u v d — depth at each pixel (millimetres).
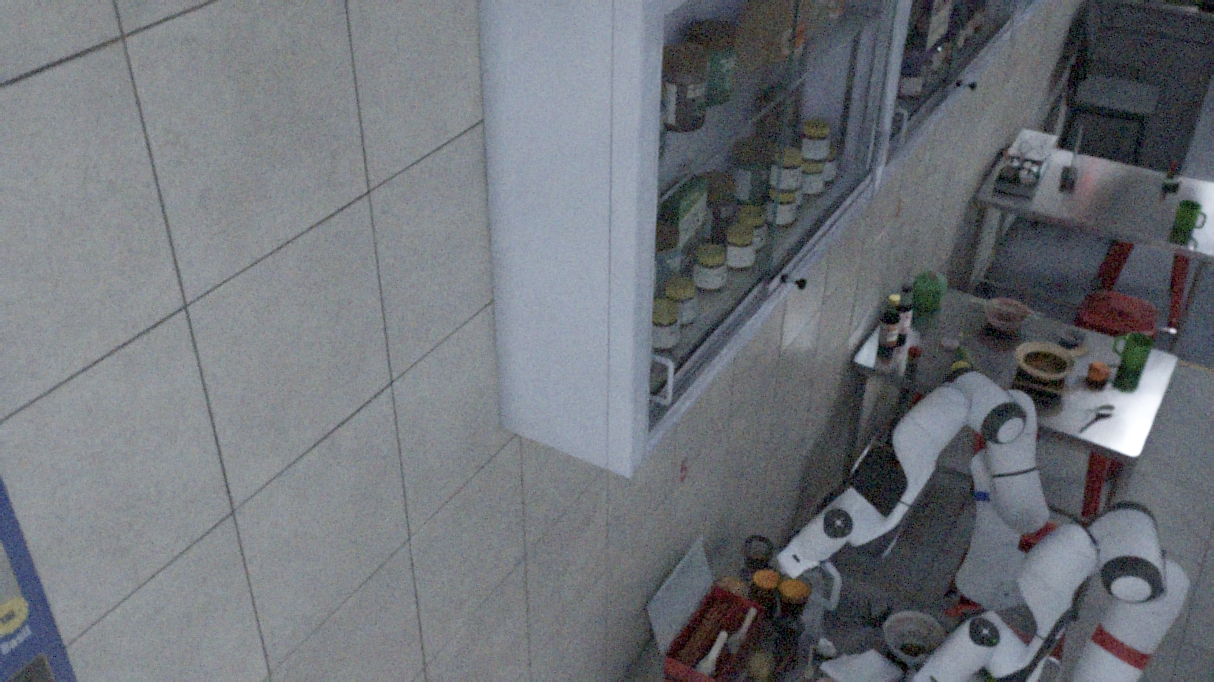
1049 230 6177
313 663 1750
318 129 1413
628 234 1666
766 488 3592
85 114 1130
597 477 2452
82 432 1244
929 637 3008
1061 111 6311
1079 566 2370
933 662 2586
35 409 1184
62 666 1316
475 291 1823
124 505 1327
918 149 3933
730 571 3213
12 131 1071
